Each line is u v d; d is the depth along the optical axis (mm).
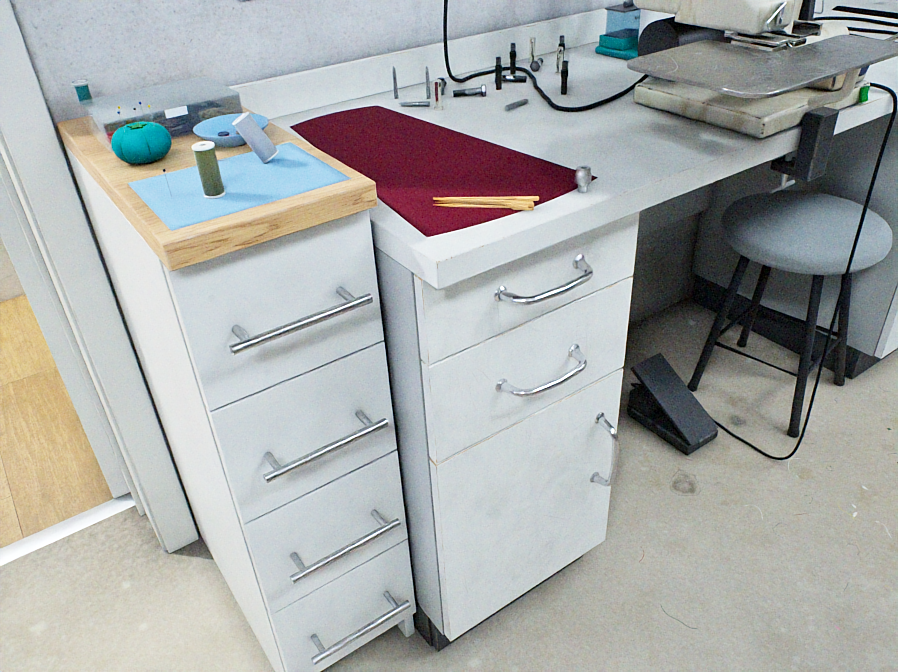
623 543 1452
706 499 1536
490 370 947
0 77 971
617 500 1546
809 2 1128
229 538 1109
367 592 1147
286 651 1097
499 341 932
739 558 1409
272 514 957
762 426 1713
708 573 1384
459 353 901
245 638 1318
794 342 1933
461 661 1261
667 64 866
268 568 997
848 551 1410
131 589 1419
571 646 1274
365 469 1021
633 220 979
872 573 1367
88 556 1492
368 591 1147
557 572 1399
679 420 1646
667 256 2047
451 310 859
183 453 1222
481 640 1292
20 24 967
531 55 1409
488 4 1362
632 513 1515
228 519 1034
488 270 865
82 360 1350
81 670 1282
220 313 784
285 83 1190
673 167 948
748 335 1948
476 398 956
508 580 1208
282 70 1196
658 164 959
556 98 1219
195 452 1074
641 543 1450
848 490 1538
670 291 2133
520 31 1408
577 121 1117
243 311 799
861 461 1605
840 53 869
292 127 1159
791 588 1348
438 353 878
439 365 888
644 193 912
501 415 1002
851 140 1621
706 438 1652
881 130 1561
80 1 996
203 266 750
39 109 1013
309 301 843
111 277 1168
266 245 780
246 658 1286
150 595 1405
